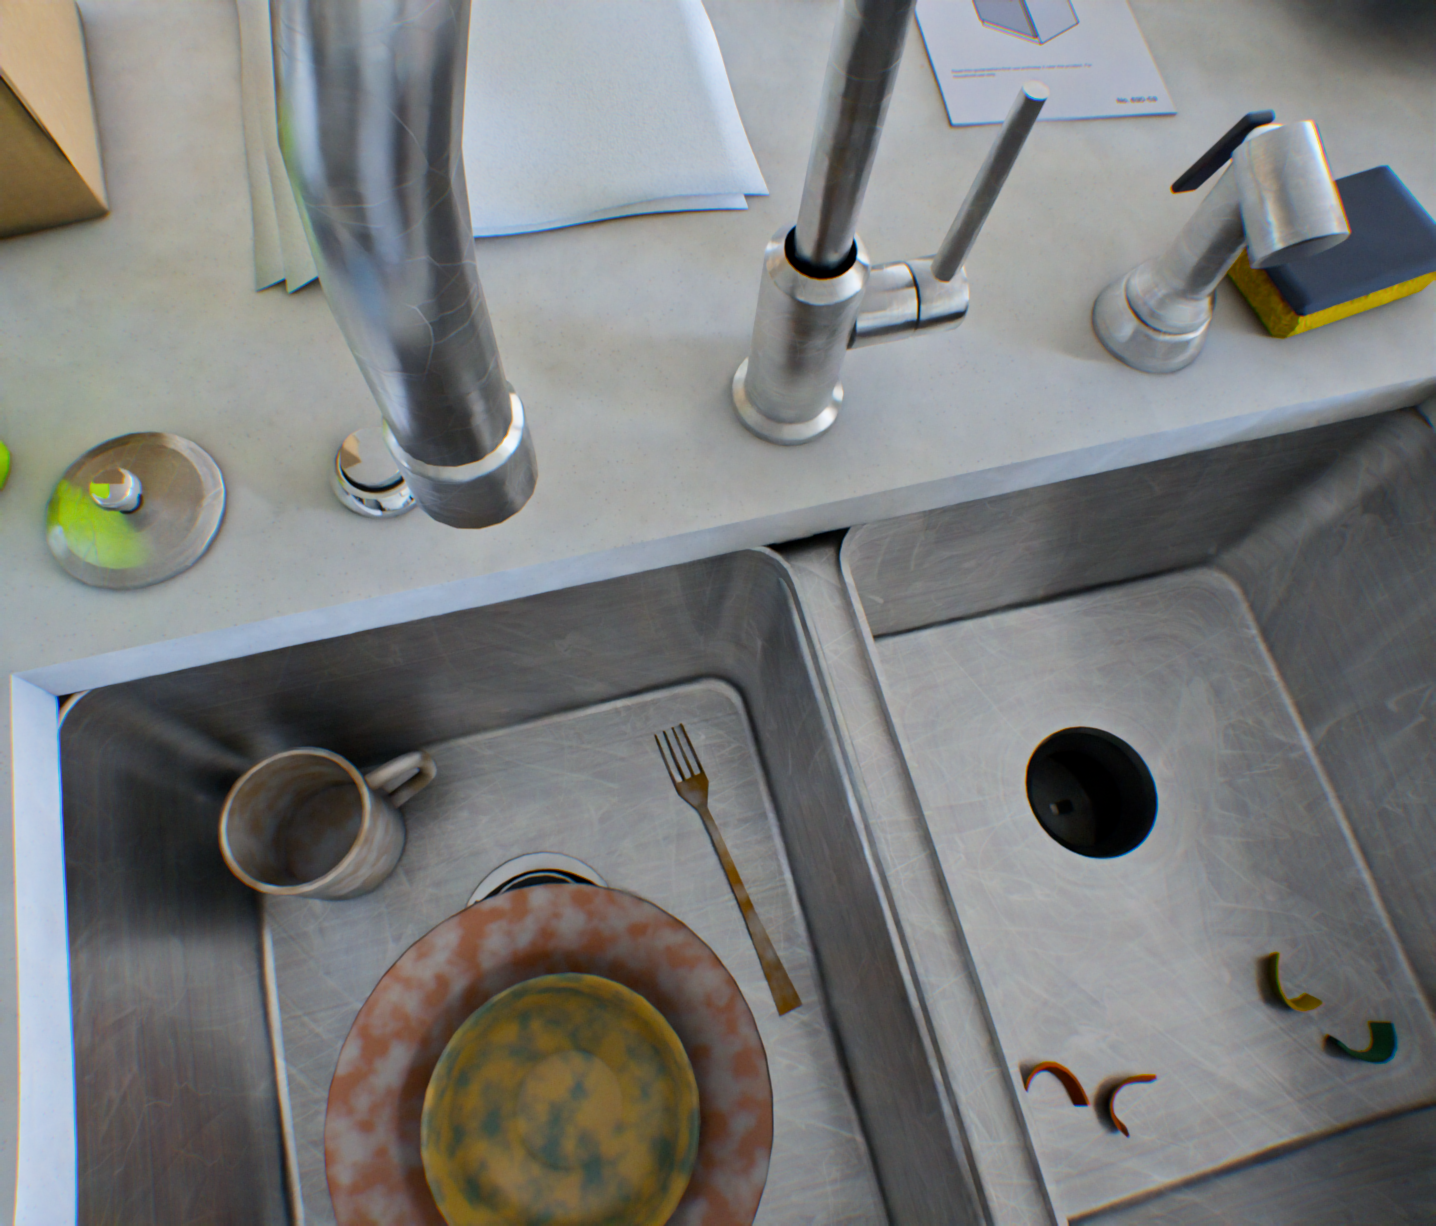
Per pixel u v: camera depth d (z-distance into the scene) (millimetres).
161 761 529
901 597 629
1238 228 424
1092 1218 568
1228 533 679
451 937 595
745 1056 580
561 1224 537
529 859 630
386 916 615
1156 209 540
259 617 430
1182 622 714
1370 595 609
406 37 107
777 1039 601
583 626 538
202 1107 490
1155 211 539
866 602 621
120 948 454
